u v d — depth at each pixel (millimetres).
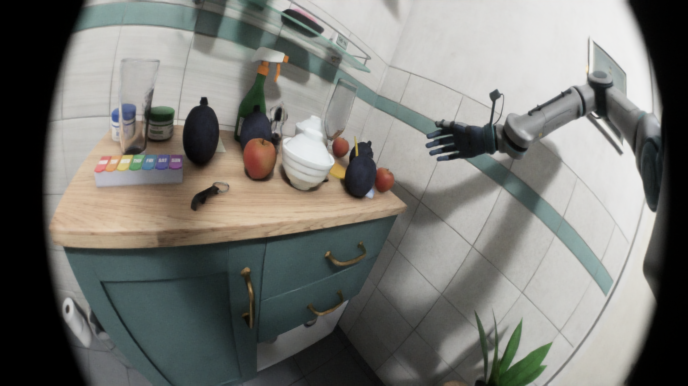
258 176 319
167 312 182
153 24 154
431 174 671
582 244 265
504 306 458
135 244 107
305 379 671
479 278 535
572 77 262
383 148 816
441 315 622
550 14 260
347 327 968
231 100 428
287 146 349
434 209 663
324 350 846
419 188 704
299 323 520
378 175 586
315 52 538
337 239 446
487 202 529
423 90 680
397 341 749
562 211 335
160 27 177
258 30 383
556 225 350
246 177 324
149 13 128
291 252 351
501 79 473
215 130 266
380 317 818
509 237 471
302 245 365
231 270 260
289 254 349
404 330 729
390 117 789
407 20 714
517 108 445
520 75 419
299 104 595
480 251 540
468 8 512
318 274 460
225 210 230
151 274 143
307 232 359
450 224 620
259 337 403
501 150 340
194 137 230
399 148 762
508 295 454
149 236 123
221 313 285
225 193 257
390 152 792
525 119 280
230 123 455
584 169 270
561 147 337
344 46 513
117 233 81
